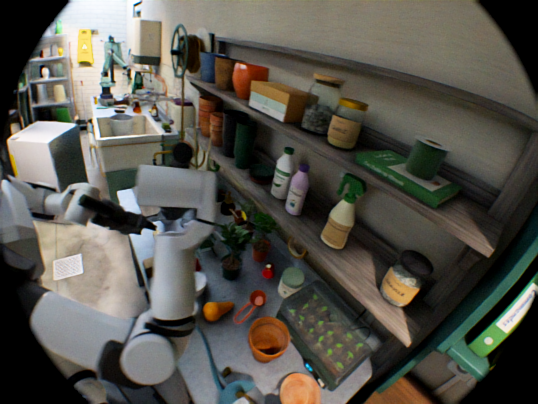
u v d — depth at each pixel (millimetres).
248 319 877
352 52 741
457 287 615
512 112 403
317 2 798
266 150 1201
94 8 3307
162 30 2182
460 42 505
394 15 612
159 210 1276
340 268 689
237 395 537
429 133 613
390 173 517
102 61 3827
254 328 765
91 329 316
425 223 664
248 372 718
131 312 1606
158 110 2576
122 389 1055
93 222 700
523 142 448
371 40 683
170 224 1227
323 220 878
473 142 534
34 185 705
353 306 934
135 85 3456
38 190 722
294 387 697
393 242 755
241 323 858
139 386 311
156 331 334
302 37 886
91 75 3833
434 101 587
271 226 1066
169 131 2179
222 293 950
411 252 594
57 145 1848
